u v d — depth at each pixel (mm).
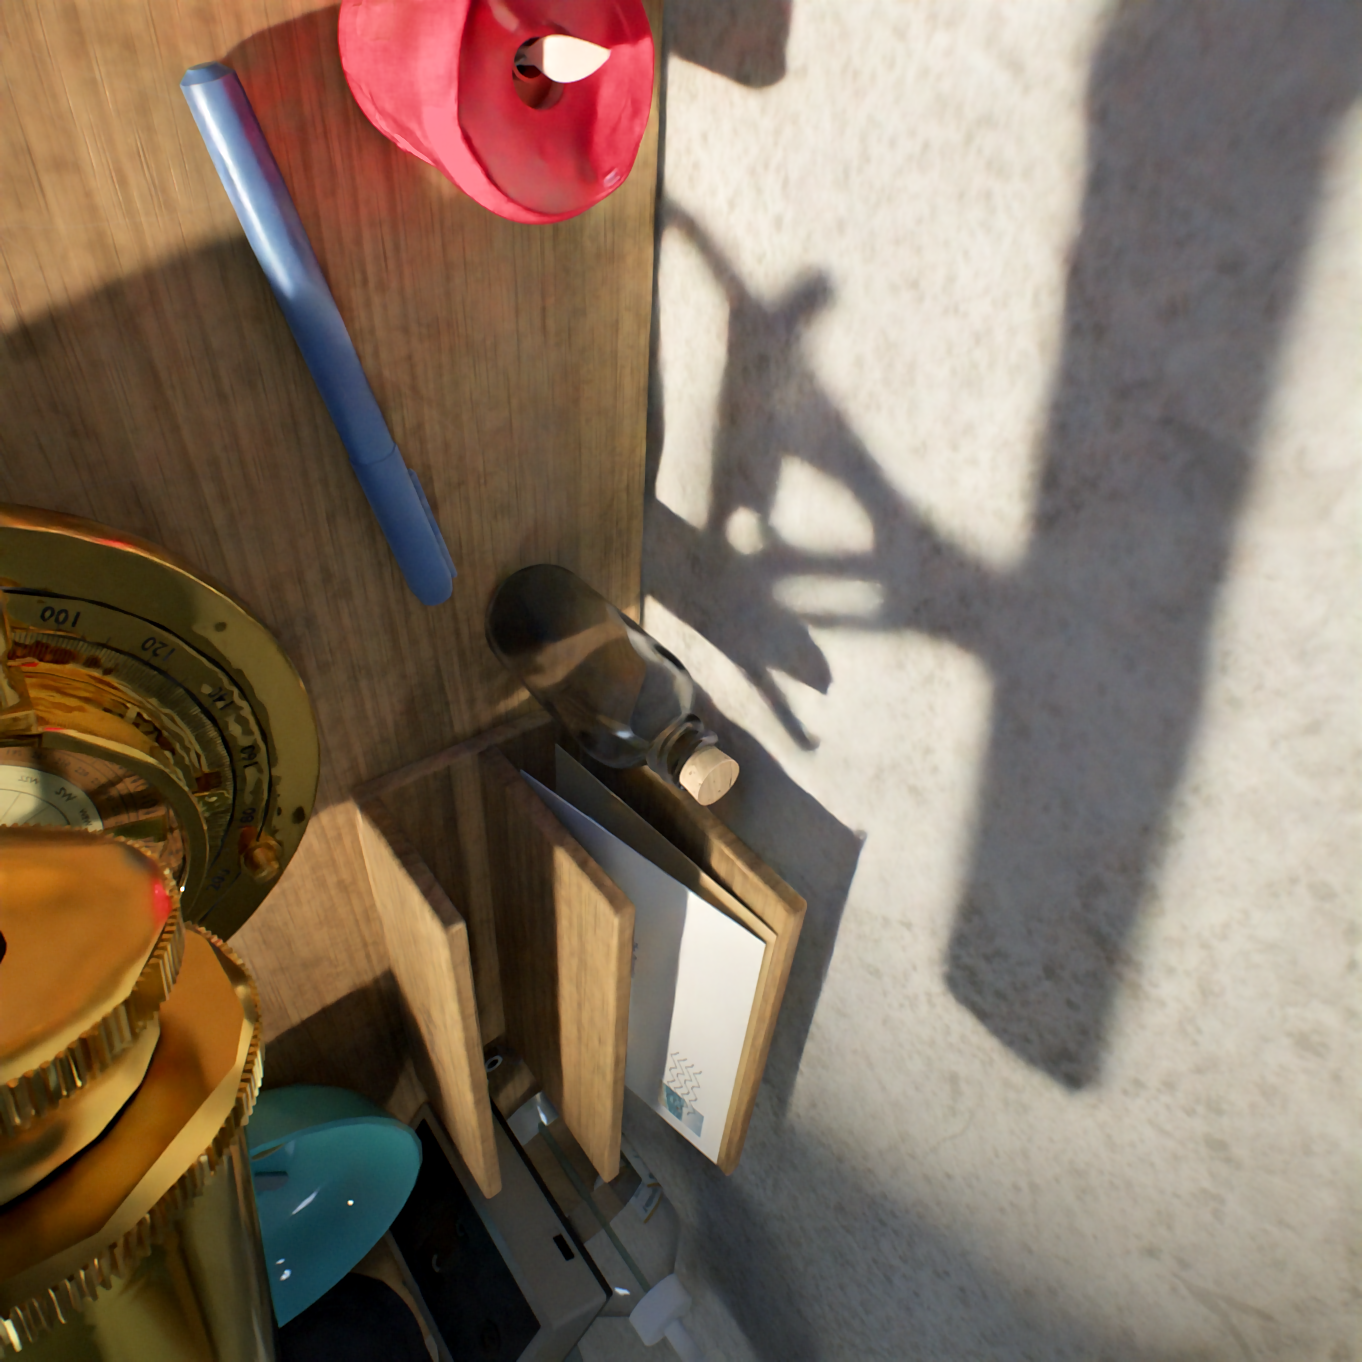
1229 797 181
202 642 192
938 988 281
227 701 204
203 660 195
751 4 204
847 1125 361
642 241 253
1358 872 165
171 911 62
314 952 318
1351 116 128
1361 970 171
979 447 199
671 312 267
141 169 170
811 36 195
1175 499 169
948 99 175
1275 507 155
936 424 206
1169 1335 252
